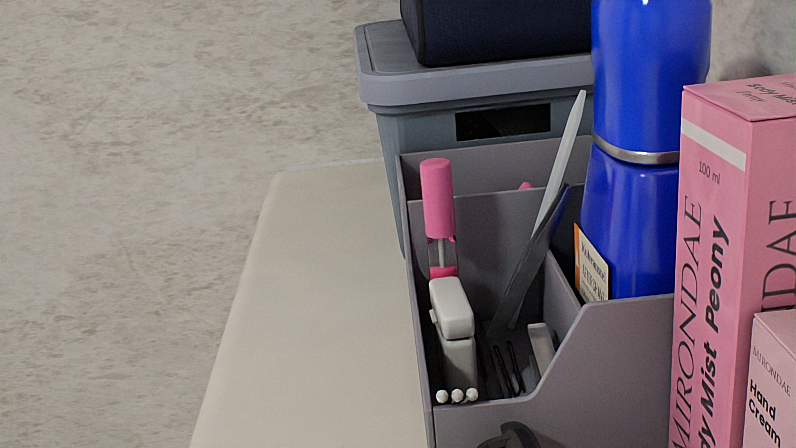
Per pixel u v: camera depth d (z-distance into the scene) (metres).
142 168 0.769
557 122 0.510
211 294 0.821
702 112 0.255
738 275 0.244
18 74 0.730
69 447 0.880
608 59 0.311
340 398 0.406
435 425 0.318
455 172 0.510
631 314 0.303
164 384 0.857
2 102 0.738
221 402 0.413
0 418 0.862
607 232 0.332
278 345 0.462
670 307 0.303
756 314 0.245
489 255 0.442
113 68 0.733
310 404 0.403
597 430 0.322
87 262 0.801
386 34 0.643
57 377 0.847
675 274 0.294
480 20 0.473
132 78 0.737
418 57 0.487
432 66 0.501
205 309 0.827
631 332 0.306
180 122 0.754
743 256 0.241
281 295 0.522
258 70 0.741
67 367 0.843
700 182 0.263
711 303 0.266
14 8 0.709
